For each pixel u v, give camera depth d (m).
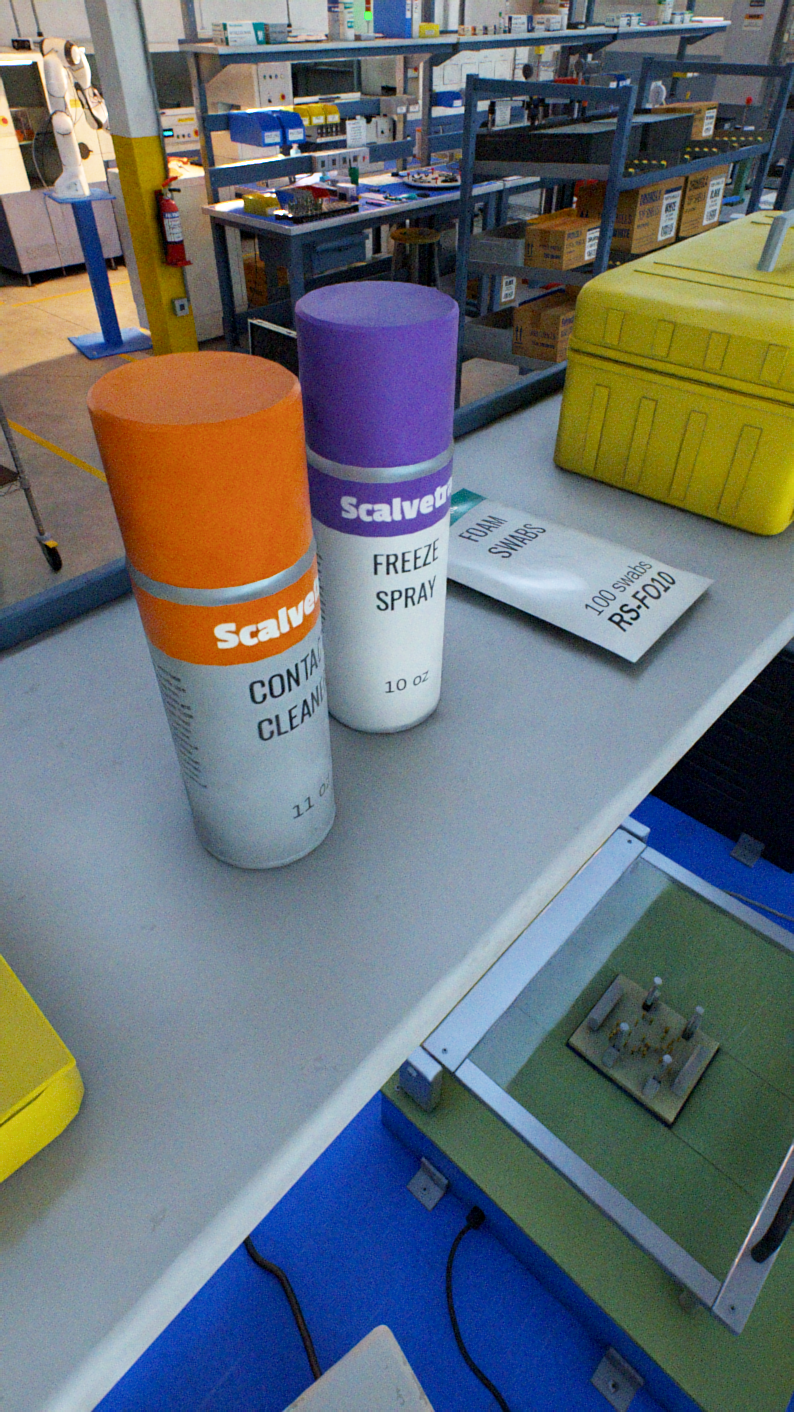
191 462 0.221
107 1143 0.266
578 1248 0.671
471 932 0.326
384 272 6.019
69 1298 0.235
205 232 4.989
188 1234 0.247
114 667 0.453
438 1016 0.312
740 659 0.462
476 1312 0.707
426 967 0.314
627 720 0.422
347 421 0.303
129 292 6.311
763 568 0.536
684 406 0.552
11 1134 0.246
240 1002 0.302
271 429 0.227
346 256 4.481
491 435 0.697
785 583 0.522
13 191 5.956
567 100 5.923
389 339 0.282
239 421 0.219
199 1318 0.703
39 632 0.473
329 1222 0.756
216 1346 0.689
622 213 3.452
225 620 0.257
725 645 0.472
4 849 0.356
